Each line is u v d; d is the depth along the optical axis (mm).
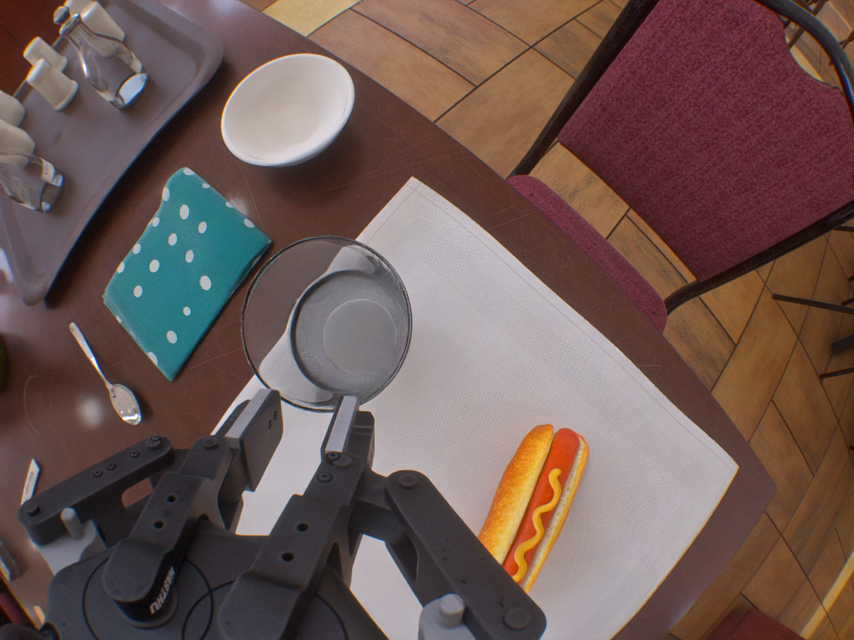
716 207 444
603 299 310
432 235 308
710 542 293
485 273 307
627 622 281
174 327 286
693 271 557
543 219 314
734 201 414
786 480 1070
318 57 271
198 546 67
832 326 1148
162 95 310
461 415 296
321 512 79
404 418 294
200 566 62
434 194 311
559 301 307
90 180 299
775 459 1075
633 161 497
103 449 278
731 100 320
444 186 313
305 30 1136
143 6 306
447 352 300
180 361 285
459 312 303
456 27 1162
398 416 294
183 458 100
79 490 68
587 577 286
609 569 287
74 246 294
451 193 313
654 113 415
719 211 444
